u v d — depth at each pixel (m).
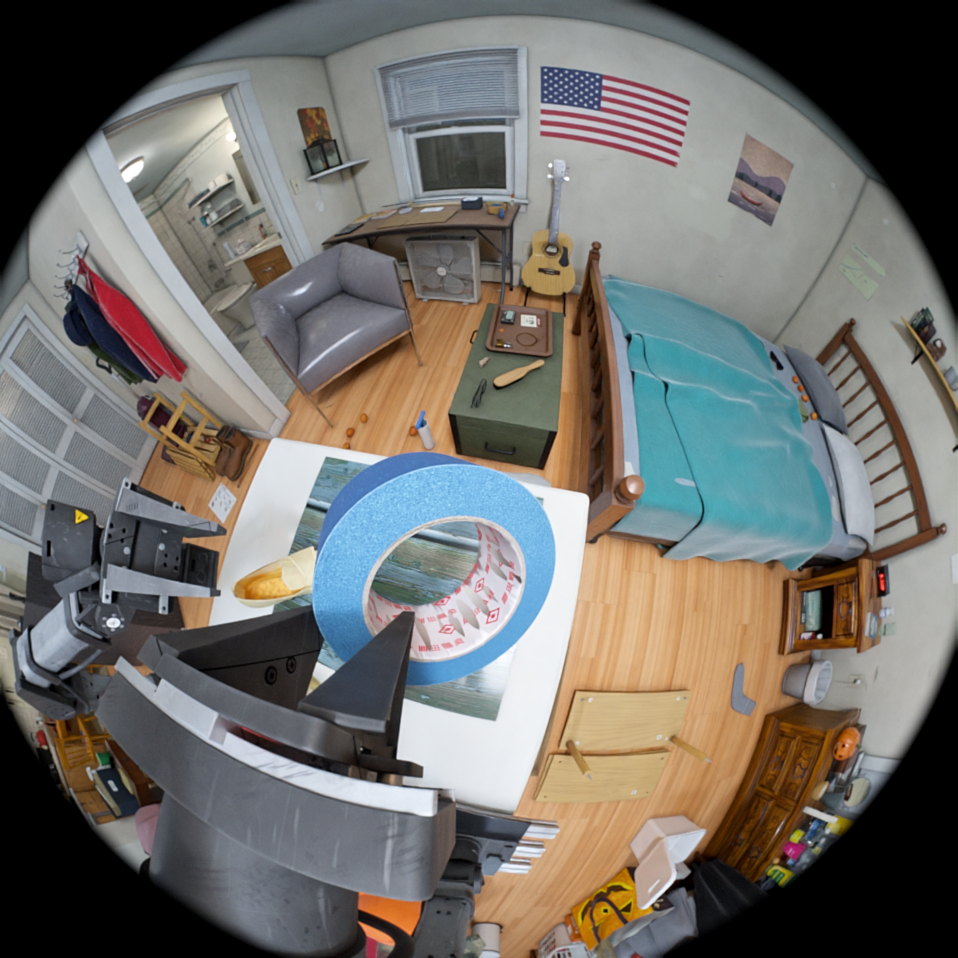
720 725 0.711
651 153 0.694
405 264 2.009
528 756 0.325
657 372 0.888
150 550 0.127
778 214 0.520
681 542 0.863
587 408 1.106
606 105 0.492
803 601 0.770
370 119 0.756
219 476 1.471
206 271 1.889
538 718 0.355
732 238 0.930
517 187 1.230
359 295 1.247
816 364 0.790
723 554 0.901
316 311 1.251
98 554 0.110
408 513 0.108
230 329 2.276
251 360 1.945
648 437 0.789
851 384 0.628
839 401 0.672
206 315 0.798
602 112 0.550
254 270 1.604
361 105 0.631
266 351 1.962
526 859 0.203
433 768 0.323
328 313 1.216
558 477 1.315
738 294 1.283
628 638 0.997
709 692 0.812
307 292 1.217
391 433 1.474
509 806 0.279
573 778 0.726
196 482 1.474
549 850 0.540
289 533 0.509
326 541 0.097
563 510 0.495
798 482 0.667
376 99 0.603
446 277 1.779
